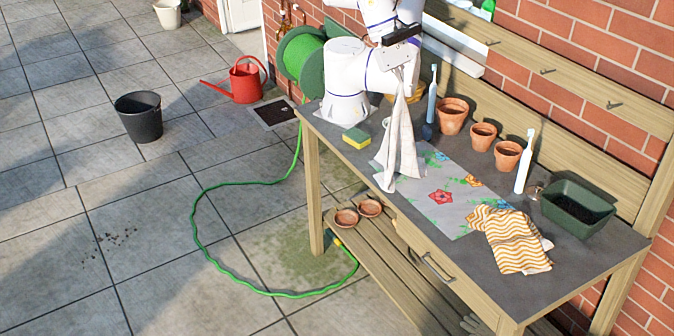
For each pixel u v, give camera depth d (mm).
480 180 1900
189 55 4521
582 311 2140
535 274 1579
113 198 3183
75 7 5320
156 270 2757
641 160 1694
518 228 1687
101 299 2630
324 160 3405
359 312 2528
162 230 2971
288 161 3407
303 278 2689
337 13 2974
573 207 1758
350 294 2608
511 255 1616
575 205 1770
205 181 3277
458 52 2237
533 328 2166
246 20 4801
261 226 2974
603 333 1975
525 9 1876
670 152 1517
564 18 1756
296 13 3413
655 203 1611
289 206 3088
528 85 1977
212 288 2658
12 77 4299
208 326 2493
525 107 1968
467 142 2070
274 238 2902
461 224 1737
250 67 3961
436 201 1822
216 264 2755
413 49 2012
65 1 5439
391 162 1824
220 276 2713
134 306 2592
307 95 2906
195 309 2566
